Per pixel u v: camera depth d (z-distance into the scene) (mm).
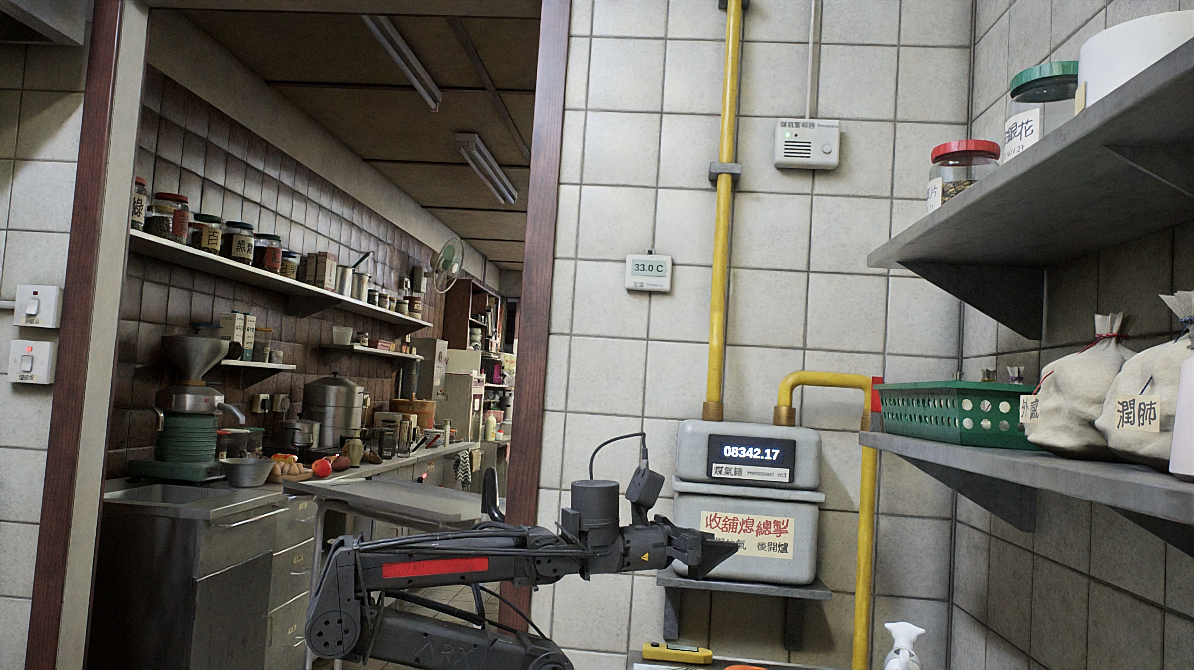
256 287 3703
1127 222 884
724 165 1499
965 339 1481
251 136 3579
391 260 5505
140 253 2856
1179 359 604
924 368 1507
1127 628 931
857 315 1523
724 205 1498
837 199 1540
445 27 2996
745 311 1540
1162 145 637
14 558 1626
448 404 6305
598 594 1529
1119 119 589
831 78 1555
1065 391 762
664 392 1543
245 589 2578
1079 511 1051
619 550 986
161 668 2293
